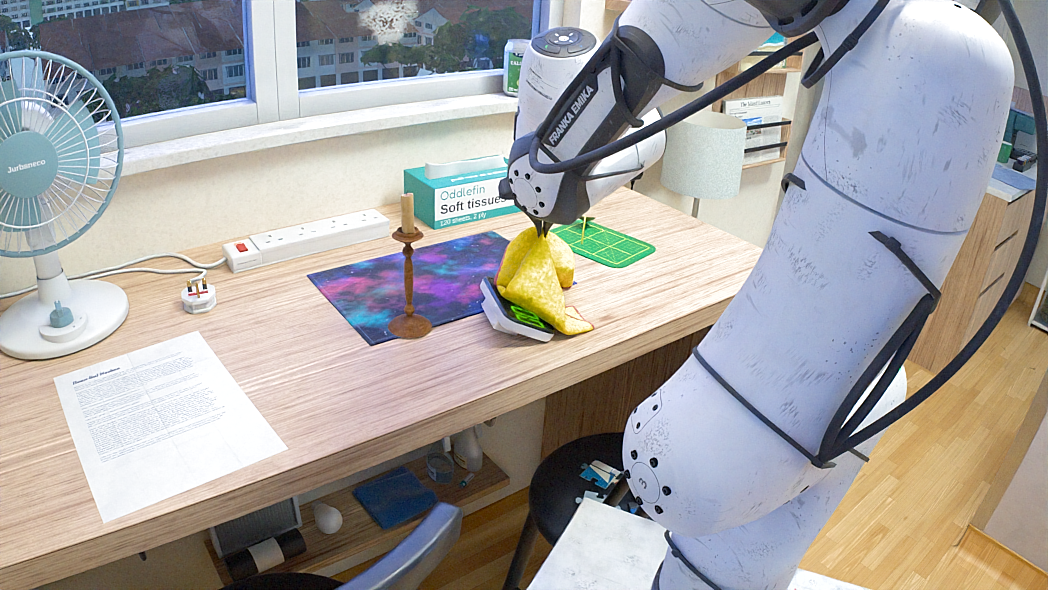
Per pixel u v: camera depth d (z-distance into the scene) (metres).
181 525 0.630
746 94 1.891
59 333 0.816
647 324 0.989
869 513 2.085
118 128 0.808
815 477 0.435
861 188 0.331
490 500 1.941
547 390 0.891
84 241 1.010
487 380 0.849
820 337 0.374
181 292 0.953
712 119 1.705
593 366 0.930
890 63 0.305
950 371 0.346
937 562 1.874
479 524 1.953
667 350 1.472
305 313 0.965
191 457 0.687
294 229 1.143
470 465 1.645
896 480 2.226
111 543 0.586
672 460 0.403
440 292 1.035
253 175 1.155
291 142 1.143
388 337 0.918
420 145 1.338
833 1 0.312
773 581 0.493
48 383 0.770
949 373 0.346
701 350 0.438
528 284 0.930
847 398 0.366
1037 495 1.662
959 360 0.343
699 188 1.604
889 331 0.364
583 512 0.842
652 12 0.511
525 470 1.982
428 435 0.792
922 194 0.315
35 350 0.802
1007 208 2.421
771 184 2.174
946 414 2.574
